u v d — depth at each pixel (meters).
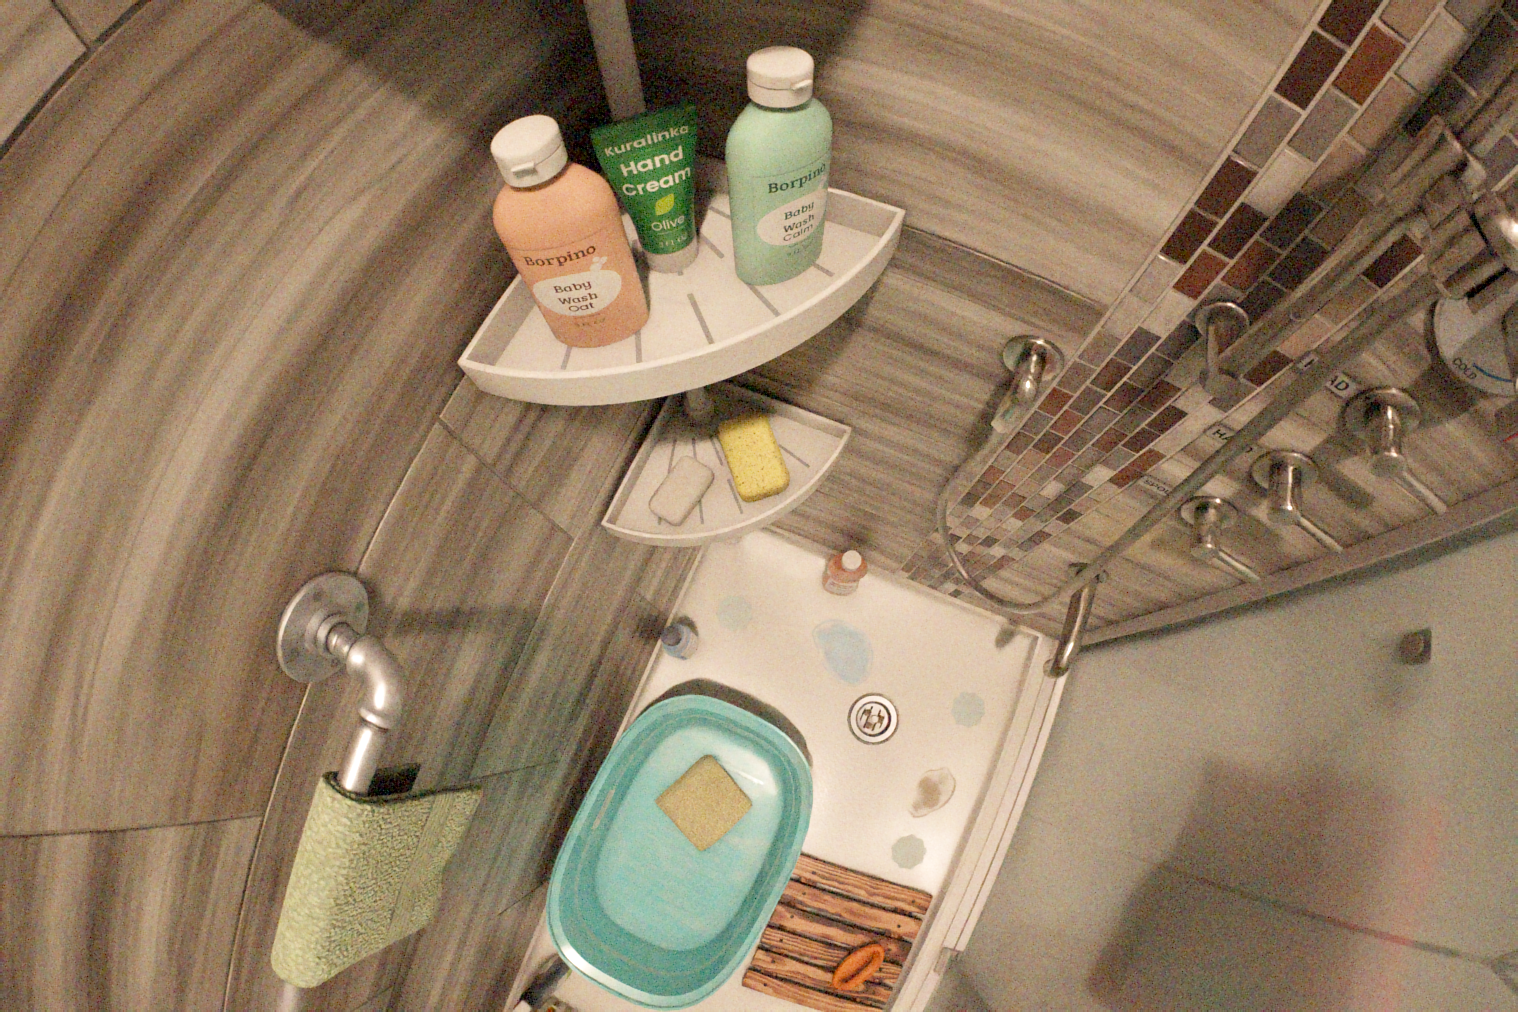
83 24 0.055
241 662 0.246
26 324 0.089
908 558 1.134
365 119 0.199
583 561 0.697
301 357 0.231
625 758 1.054
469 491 0.425
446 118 0.245
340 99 0.179
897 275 0.458
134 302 0.132
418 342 0.311
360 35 0.167
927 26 0.247
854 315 0.531
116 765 0.164
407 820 0.317
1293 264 0.264
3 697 0.101
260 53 0.129
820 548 1.285
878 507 0.952
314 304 0.226
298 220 0.194
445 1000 0.654
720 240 0.410
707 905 1.085
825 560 1.312
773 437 0.718
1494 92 0.078
